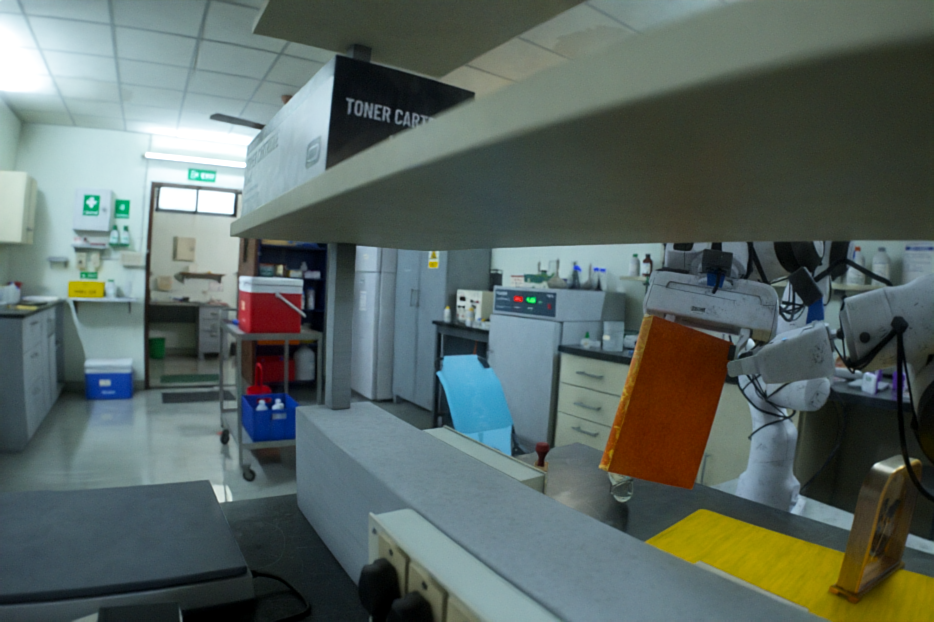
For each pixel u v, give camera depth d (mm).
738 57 95
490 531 374
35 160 3754
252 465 2956
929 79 76
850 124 109
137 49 2542
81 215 3958
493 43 682
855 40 74
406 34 663
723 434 1923
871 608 427
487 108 170
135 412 3716
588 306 2947
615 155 172
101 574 388
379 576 336
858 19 73
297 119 422
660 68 112
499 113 164
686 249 740
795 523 673
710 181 196
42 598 336
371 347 4815
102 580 379
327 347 725
